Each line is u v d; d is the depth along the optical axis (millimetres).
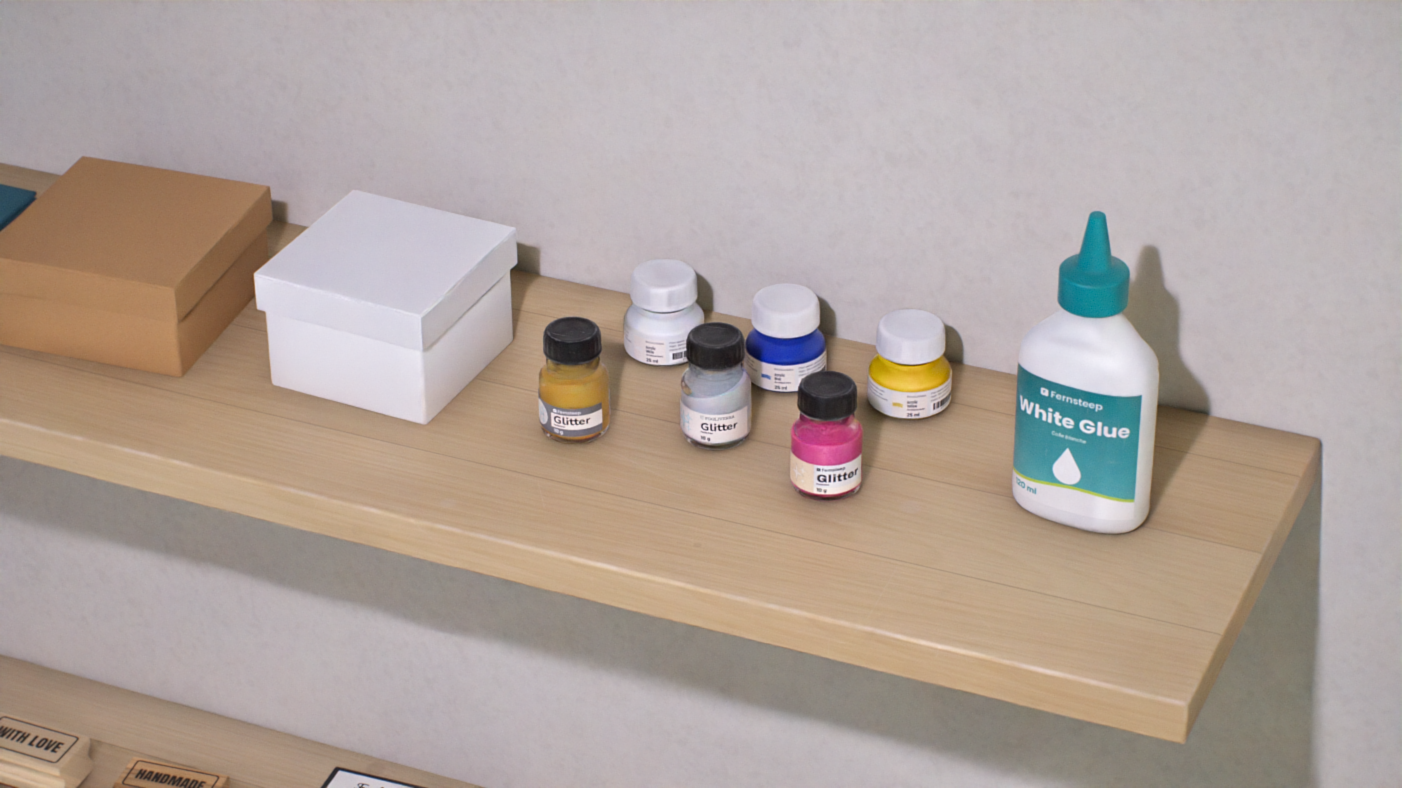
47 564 1939
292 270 1567
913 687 1723
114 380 1604
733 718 1783
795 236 1614
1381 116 1458
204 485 1544
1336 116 1466
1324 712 1627
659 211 1639
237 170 1734
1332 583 1588
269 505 1533
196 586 1898
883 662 1433
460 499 1514
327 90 1684
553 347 1528
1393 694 1606
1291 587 1599
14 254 1604
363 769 1894
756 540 1484
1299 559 1589
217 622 1906
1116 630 1423
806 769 1781
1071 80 1511
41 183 1772
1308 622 1605
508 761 1867
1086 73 1506
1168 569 1461
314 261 1574
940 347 1553
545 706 1834
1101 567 1463
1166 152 1510
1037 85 1519
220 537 1871
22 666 1980
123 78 1734
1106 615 1433
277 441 1557
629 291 1670
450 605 1825
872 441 1550
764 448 1547
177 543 1887
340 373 1574
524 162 1657
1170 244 1533
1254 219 1508
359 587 1846
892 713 1737
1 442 1584
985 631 1424
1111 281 1426
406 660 1860
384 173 1696
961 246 1579
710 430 1537
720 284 1646
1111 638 1419
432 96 1660
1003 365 1602
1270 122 1481
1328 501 1567
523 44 1622
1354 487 1557
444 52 1643
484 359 1606
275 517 1535
